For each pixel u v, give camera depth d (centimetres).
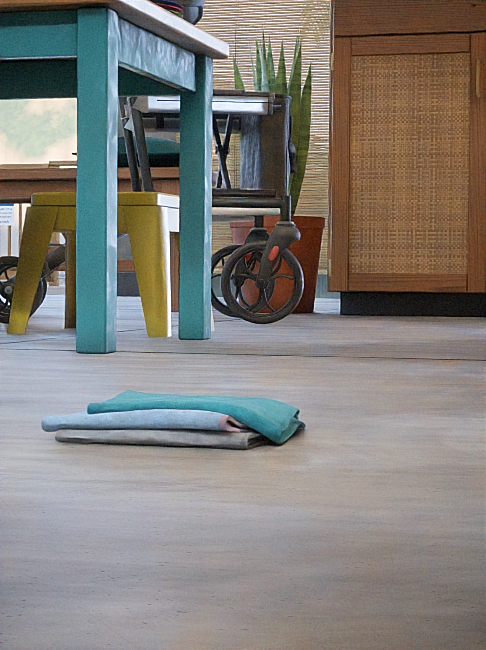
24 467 93.6
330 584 59.1
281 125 362.2
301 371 187.5
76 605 55.0
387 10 431.9
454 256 429.8
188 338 271.8
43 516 74.9
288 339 277.9
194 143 270.1
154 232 286.7
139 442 105.5
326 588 58.4
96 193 222.3
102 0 218.5
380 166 434.7
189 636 50.5
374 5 432.9
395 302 441.4
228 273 359.0
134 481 87.7
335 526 72.7
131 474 90.8
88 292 223.2
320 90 713.0
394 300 441.4
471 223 427.6
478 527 72.7
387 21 432.0
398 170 433.3
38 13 225.4
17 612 53.8
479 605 55.6
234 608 54.7
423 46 429.5
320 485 86.7
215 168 728.5
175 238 315.2
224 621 52.7
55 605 55.0
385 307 442.2
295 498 81.6
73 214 291.7
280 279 457.8
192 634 50.8
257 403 111.5
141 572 61.2
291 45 716.2
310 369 191.5
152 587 58.3
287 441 109.3
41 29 225.3
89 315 223.3
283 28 716.8
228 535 70.0
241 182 395.7
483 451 104.1
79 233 223.2
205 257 271.1
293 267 357.5
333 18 436.4
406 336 295.7
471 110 426.4
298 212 718.1
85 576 60.3
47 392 151.7
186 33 249.9
